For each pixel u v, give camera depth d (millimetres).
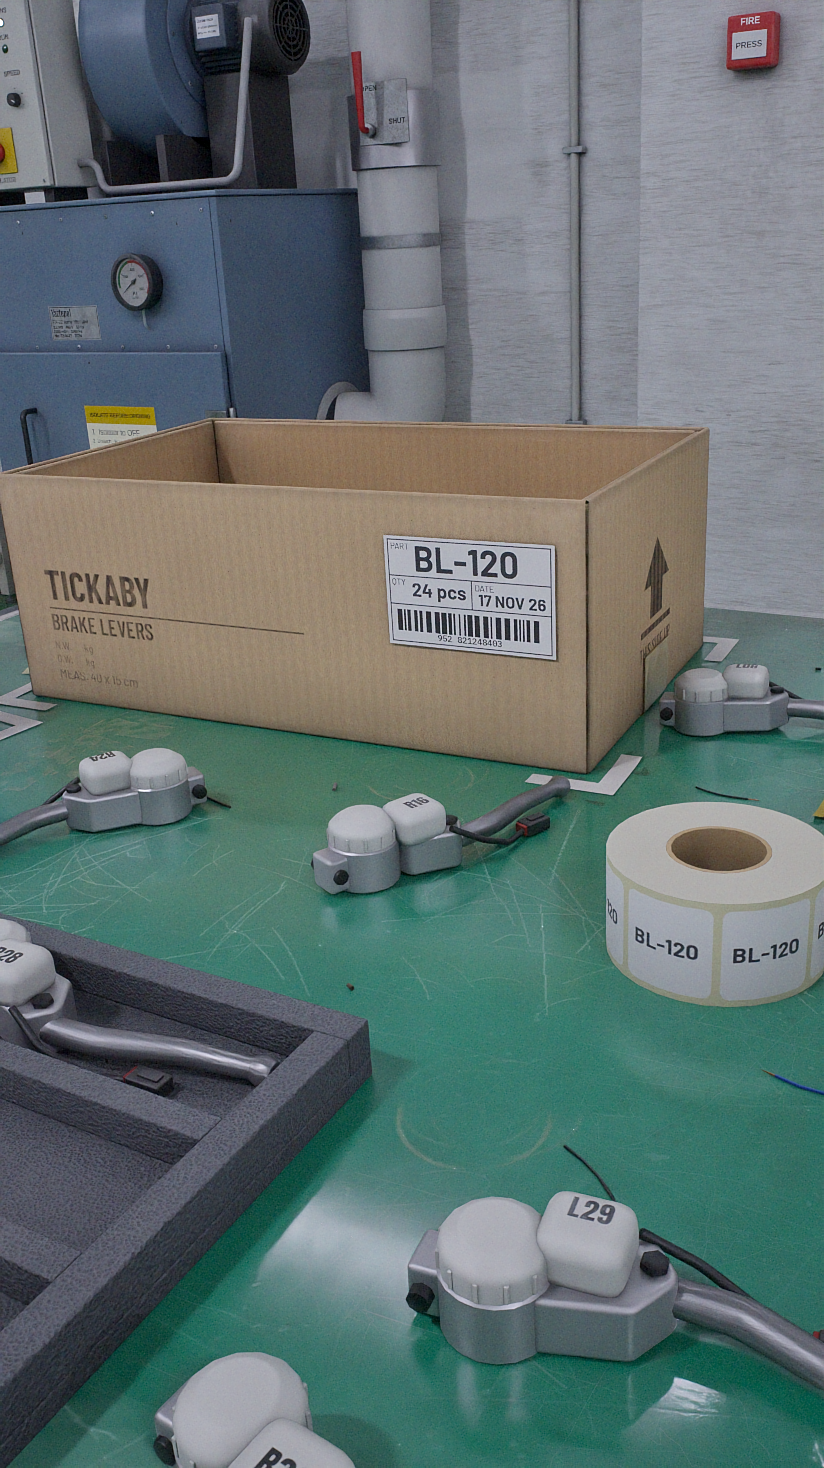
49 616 837
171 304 2773
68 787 664
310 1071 428
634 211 2847
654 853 515
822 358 2504
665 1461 314
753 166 2445
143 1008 494
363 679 743
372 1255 382
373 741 756
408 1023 492
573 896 577
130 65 2747
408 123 2751
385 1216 397
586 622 667
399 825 585
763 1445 317
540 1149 421
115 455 905
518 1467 315
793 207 2435
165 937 562
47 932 523
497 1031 484
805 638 900
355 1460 319
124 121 2865
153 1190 378
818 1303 357
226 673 787
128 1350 354
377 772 719
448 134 2995
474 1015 494
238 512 740
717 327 2582
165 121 2821
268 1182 411
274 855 630
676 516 790
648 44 2461
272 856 629
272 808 682
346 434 953
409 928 558
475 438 908
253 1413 294
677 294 2599
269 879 607
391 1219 395
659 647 788
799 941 487
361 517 705
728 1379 335
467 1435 324
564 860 609
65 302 2916
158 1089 440
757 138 2424
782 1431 320
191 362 2772
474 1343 341
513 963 527
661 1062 461
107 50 2756
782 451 2604
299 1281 374
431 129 2825
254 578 752
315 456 972
